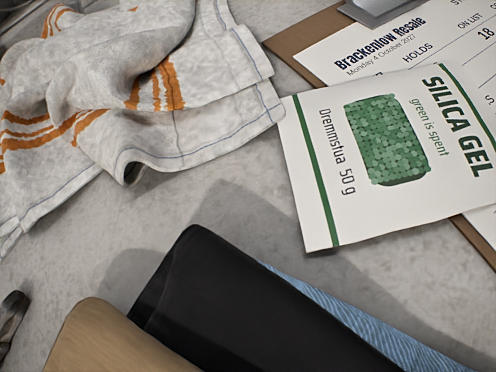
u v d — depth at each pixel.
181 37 0.223
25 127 0.209
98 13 0.239
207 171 0.177
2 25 0.452
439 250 0.130
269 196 0.161
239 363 0.112
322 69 0.186
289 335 0.107
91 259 0.169
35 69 0.215
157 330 0.124
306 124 0.160
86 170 0.194
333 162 0.146
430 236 0.133
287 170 0.166
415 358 0.103
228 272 0.116
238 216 0.160
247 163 0.173
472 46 0.170
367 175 0.139
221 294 0.116
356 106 0.156
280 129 0.167
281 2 0.237
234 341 0.115
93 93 0.179
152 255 0.161
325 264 0.140
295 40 0.206
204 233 0.129
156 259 0.160
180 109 0.188
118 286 0.158
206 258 0.119
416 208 0.129
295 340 0.106
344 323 0.115
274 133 0.178
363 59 0.183
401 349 0.106
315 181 0.147
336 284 0.135
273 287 0.113
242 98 0.188
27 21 0.405
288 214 0.155
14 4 0.481
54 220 0.190
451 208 0.127
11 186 0.184
